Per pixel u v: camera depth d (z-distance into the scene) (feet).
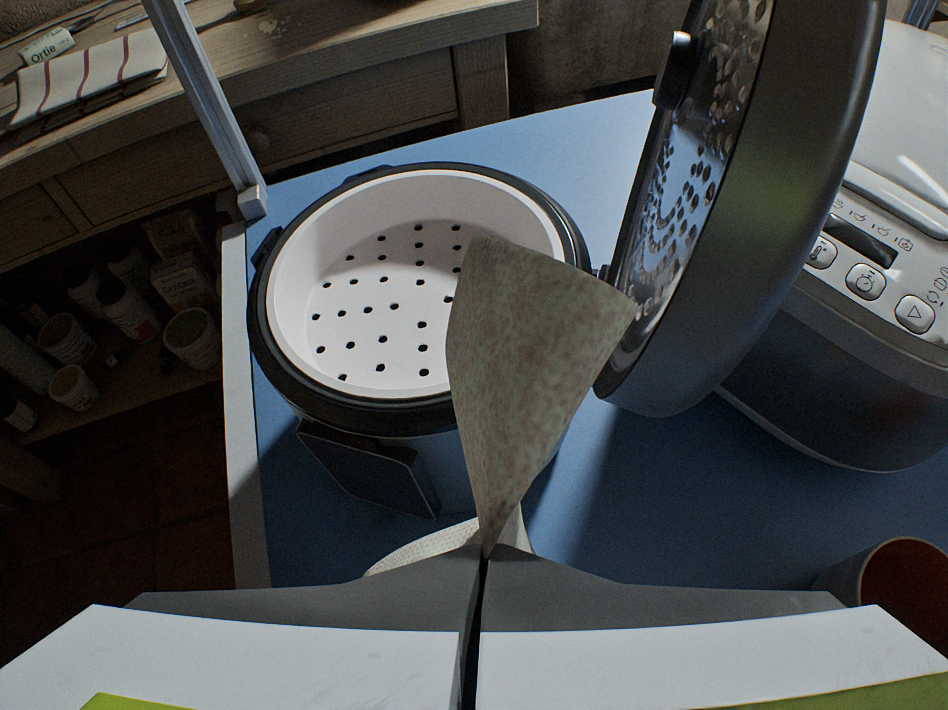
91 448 4.366
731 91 0.466
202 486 4.069
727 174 0.347
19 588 3.690
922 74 0.994
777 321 0.980
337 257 1.229
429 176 1.184
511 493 0.294
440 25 2.057
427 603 0.186
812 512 1.210
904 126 0.918
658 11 2.511
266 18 2.243
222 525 3.876
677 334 0.433
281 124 2.299
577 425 1.415
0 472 3.534
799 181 0.333
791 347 0.990
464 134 2.179
